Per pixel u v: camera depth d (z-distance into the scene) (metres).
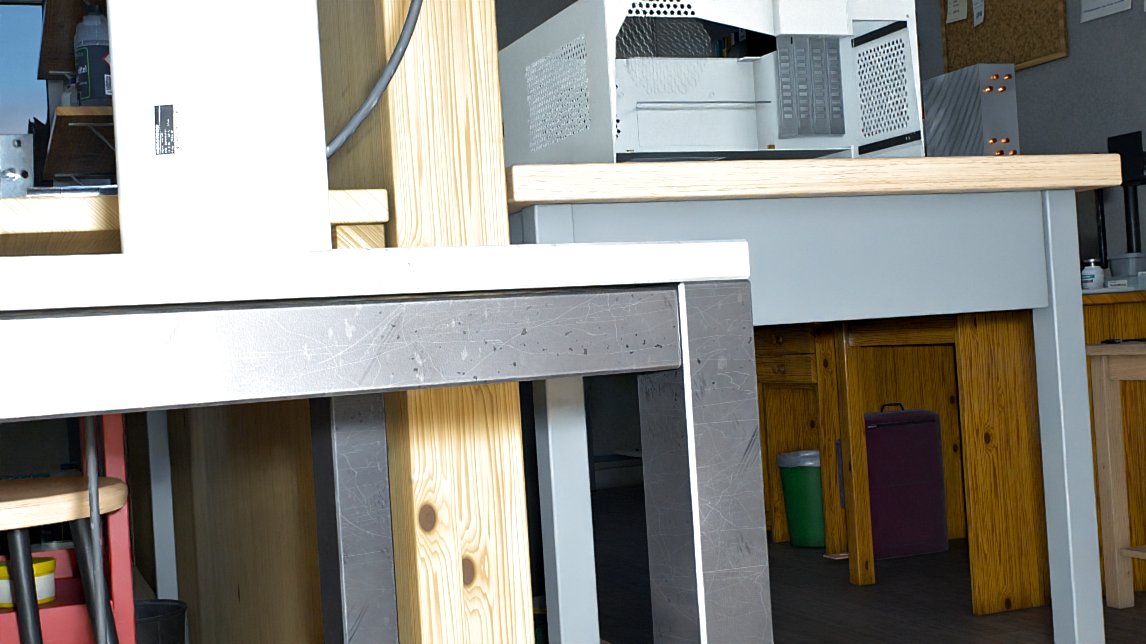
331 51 1.583
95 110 3.363
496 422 1.379
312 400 0.914
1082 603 1.646
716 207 1.510
